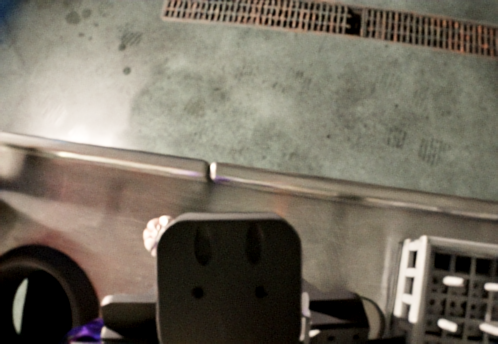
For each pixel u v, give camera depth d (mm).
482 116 1477
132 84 1627
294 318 134
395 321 544
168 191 625
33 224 634
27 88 1672
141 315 206
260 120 1549
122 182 635
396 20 1586
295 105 1549
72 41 1697
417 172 1459
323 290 577
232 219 134
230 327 133
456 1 1580
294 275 134
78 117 1621
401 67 1543
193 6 1778
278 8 1641
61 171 648
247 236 135
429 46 1552
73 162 649
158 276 133
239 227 134
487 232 571
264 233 134
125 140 1582
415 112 1503
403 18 1586
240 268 134
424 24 1617
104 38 1684
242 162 1523
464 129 1474
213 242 134
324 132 1519
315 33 1601
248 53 1609
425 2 1590
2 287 629
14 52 1717
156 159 600
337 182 571
